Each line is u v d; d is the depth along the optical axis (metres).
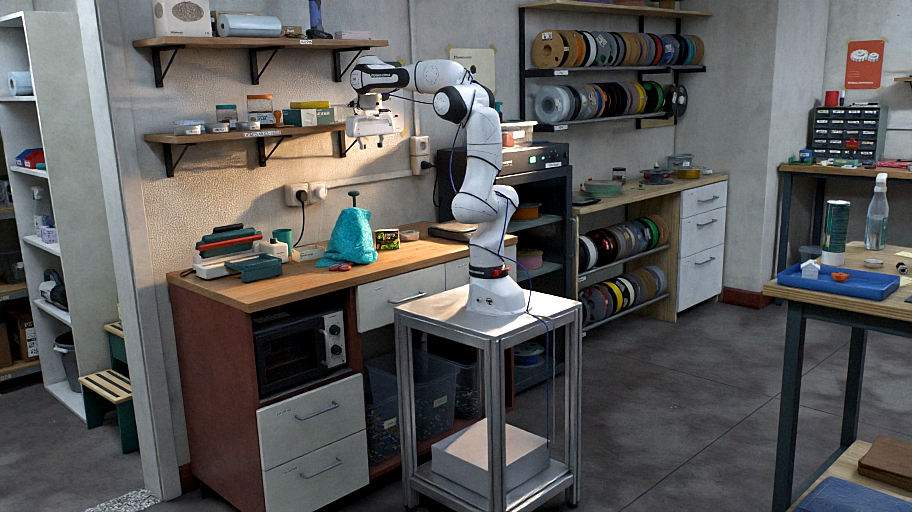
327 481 2.481
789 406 2.096
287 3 2.775
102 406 3.337
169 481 2.709
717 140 4.683
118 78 2.380
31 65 2.980
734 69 4.523
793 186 4.810
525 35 3.726
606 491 2.695
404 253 2.739
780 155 4.594
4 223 3.950
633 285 4.165
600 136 4.305
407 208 3.343
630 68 4.066
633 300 4.179
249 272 2.384
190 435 2.670
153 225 2.543
